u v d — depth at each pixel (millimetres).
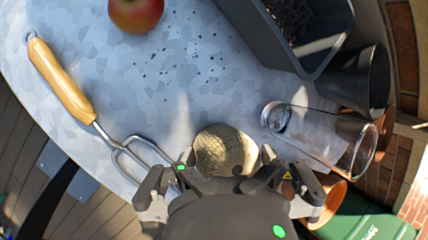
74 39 154
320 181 260
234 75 240
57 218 895
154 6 137
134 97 199
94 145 191
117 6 123
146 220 106
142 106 205
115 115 194
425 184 979
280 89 274
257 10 144
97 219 1037
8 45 109
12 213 685
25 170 744
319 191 102
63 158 862
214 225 60
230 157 179
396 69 268
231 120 254
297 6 236
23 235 266
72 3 139
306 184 114
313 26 260
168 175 153
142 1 128
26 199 757
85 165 190
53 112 161
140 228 1190
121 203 1090
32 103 145
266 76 259
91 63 170
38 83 144
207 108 236
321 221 274
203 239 53
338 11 214
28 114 716
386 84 234
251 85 253
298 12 246
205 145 196
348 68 217
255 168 195
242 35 220
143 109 206
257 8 142
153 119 213
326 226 761
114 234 1114
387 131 300
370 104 254
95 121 171
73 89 150
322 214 288
